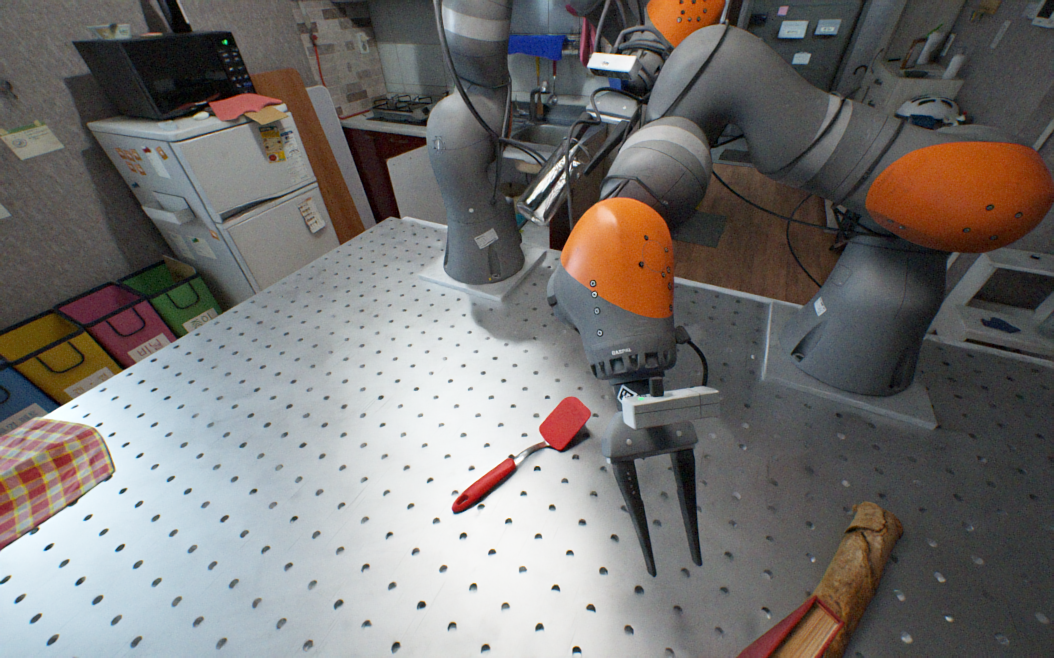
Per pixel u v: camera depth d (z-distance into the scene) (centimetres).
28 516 64.9
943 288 68.6
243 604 54.7
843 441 70.9
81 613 54.5
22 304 172.8
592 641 50.4
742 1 414.5
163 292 185.9
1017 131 172.5
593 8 69.7
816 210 339.5
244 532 62.5
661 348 41.7
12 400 154.3
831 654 45.7
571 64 237.1
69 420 80.1
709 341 91.8
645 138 52.6
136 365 91.7
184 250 199.4
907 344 71.6
